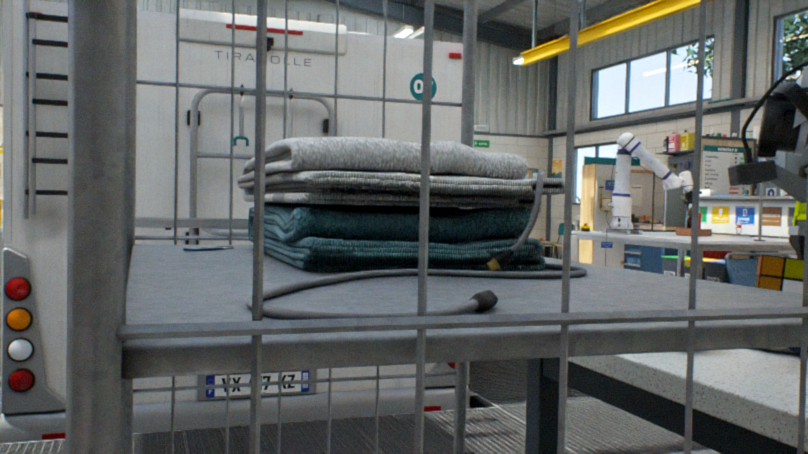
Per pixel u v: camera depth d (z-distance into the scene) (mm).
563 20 13436
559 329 388
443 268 716
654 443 3570
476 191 698
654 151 11520
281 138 3904
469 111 1183
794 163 8655
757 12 9735
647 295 553
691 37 10873
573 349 388
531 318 360
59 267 3592
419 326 342
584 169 11092
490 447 3449
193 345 328
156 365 323
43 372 3557
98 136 291
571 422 3888
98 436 296
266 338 343
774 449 768
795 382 829
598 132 12926
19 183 3525
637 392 976
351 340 350
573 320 367
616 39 12565
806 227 418
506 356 376
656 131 11483
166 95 3716
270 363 338
